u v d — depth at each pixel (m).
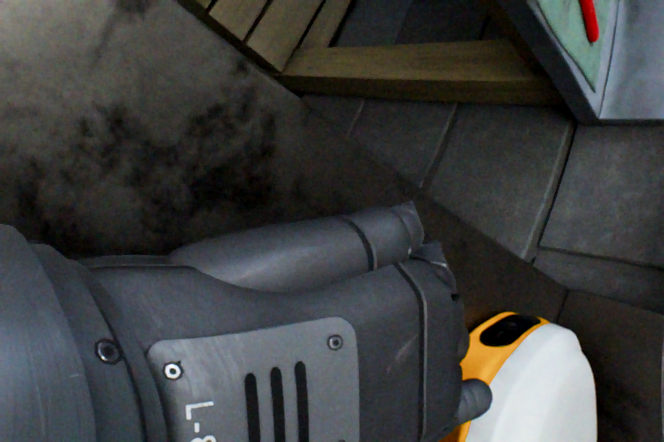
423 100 0.764
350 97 0.904
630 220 0.392
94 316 0.053
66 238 0.146
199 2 0.876
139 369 0.051
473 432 0.197
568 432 0.202
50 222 0.144
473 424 0.200
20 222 0.137
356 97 0.892
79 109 0.157
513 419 0.194
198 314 0.069
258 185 0.195
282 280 0.082
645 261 0.350
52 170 0.148
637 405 0.277
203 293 0.074
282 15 0.978
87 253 0.149
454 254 0.265
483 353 0.236
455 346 0.087
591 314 0.340
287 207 0.201
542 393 0.202
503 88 0.580
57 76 0.153
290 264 0.084
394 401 0.074
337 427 0.066
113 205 0.159
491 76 0.582
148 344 0.060
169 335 0.063
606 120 0.477
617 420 0.279
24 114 0.145
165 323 0.065
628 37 0.516
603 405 0.288
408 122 0.756
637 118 0.442
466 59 0.634
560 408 0.201
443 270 0.099
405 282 0.089
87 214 0.152
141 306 0.067
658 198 0.381
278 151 0.202
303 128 0.211
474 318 0.277
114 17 0.168
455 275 0.265
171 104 0.177
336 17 1.058
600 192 0.444
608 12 0.525
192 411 0.055
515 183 0.543
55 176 0.148
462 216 0.567
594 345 0.319
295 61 0.959
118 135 0.164
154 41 0.176
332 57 0.875
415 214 0.111
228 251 0.084
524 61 0.526
